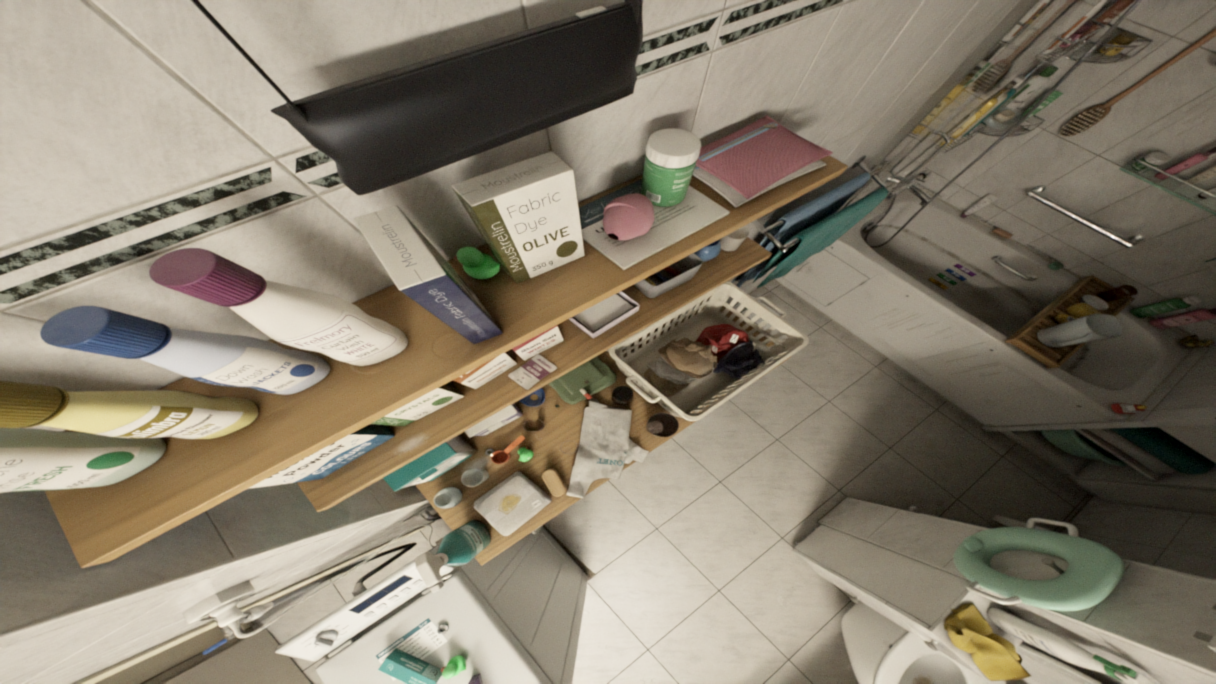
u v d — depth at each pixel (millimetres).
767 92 516
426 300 283
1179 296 1455
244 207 272
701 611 1541
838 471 1791
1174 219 1317
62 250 235
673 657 1475
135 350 236
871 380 1991
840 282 1858
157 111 206
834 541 1493
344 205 314
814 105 625
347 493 569
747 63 441
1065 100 1292
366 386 379
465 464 944
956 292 1998
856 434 1868
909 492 1764
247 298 239
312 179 282
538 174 307
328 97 202
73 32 169
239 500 536
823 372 1999
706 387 1048
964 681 1160
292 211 294
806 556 1511
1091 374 1570
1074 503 1771
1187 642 633
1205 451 1269
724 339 969
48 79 177
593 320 686
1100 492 1695
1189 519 1449
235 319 352
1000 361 1557
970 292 1949
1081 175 1400
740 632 1517
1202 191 1168
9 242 218
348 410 368
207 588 499
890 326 1841
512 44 229
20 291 241
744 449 1817
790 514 1705
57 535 356
